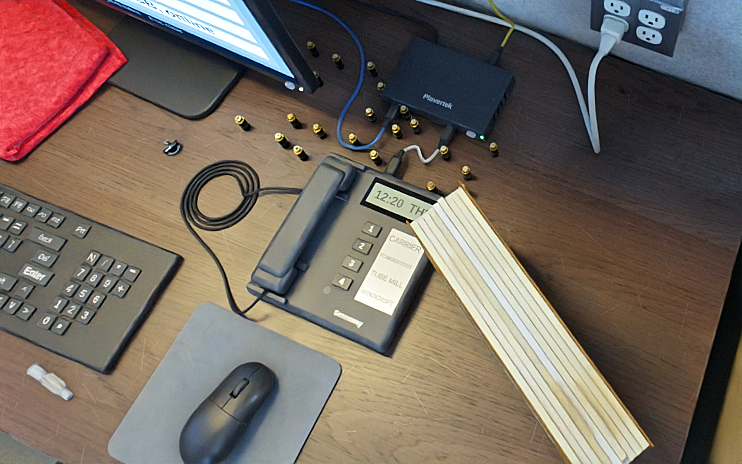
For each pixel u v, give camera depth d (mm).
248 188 974
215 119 1028
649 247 955
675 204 988
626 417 662
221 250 932
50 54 1042
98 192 966
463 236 746
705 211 985
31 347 863
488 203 979
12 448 1423
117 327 864
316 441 823
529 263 938
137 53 1065
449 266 730
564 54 1108
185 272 915
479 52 1104
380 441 825
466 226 752
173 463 803
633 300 919
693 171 1015
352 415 838
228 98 1047
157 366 857
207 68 1056
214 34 908
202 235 941
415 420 838
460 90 1033
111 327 863
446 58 1060
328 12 1127
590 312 909
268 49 868
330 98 1053
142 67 1053
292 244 875
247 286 874
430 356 875
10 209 931
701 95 1080
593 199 987
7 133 967
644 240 960
